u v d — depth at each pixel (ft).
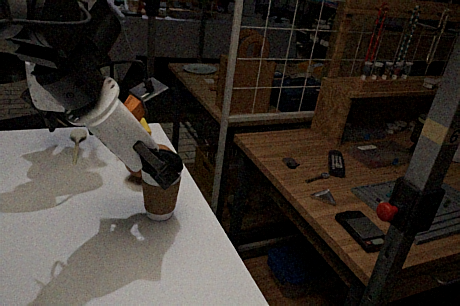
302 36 20.248
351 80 4.720
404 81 4.531
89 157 2.621
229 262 1.929
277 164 4.042
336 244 3.064
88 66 1.491
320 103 4.773
